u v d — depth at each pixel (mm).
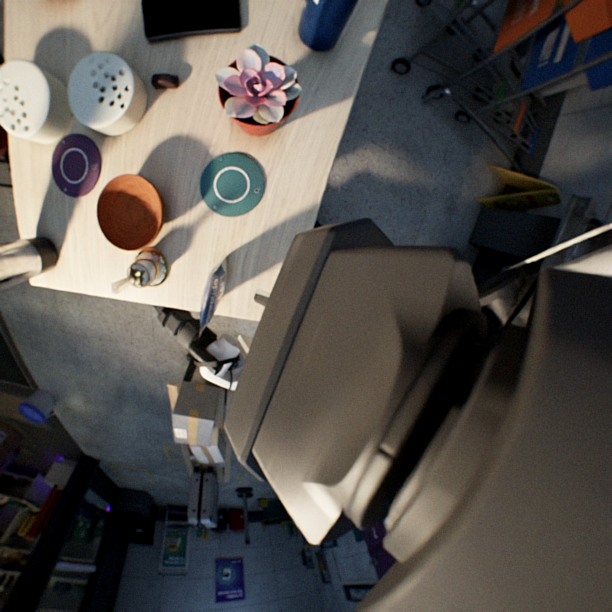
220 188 287
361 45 196
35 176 174
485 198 1254
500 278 242
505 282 216
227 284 377
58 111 132
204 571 2510
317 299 62
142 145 219
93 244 268
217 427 1316
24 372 1123
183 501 3136
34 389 1234
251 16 150
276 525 3864
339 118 266
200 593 2130
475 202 1346
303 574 2943
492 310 240
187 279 353
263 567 2917
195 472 1522
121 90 143
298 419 53
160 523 3005
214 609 1962
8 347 971
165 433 1910
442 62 661
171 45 149
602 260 104
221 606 2041
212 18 137
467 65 752
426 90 854
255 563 2953
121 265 303
